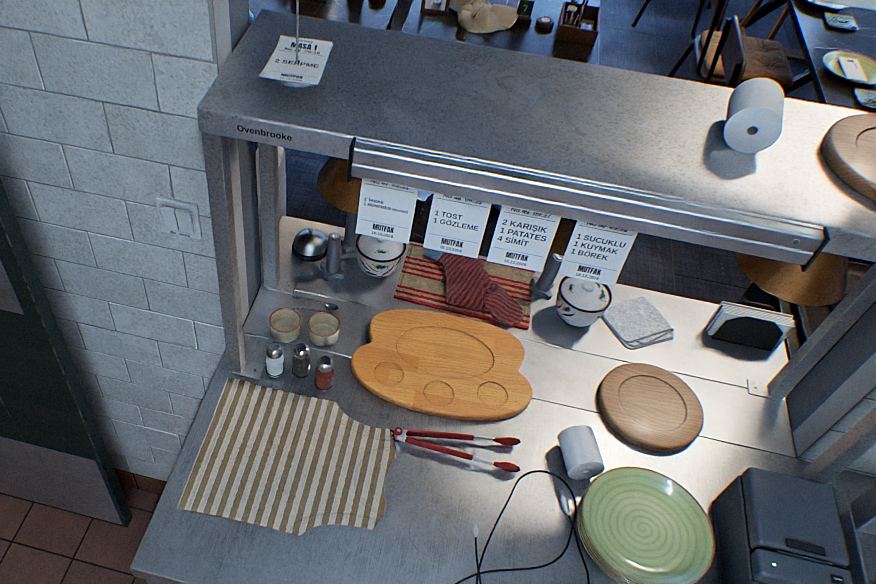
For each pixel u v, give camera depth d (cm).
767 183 93.2
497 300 159.8
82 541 220.4
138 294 153.1
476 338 153.7
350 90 102.5
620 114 101.6
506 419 143.4
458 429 141.5
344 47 109.8
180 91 110.9
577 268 100.6
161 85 110.9
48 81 115.6
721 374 152.8
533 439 140.8
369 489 132.5
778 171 94.9
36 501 224.6
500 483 134.5
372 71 105.9
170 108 113.8
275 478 133.0
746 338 156.4
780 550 113.6
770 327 152.4
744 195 91.4
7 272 135.3
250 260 149.8
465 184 94.4
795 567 111.6
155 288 150.1
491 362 150.1
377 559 124.4
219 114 98.3
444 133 97.0
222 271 124.5
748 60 319.8
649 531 125.9
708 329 159.1
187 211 128.7
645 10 449.7
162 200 128.9
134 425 199.0
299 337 154.3
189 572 121.7
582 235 97.1
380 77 105.0
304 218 315.4
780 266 106.0
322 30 112.7
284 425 140.2
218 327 154.9
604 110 102.1
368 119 98.3
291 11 279.1
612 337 157.9
